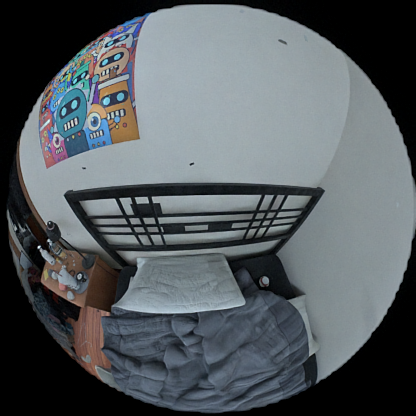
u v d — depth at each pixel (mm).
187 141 380
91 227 487
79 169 337
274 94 289
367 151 251
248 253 1055
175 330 421
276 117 348
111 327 372
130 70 178
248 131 381
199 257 831
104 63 115
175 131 350
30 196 252
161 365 272
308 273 663
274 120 356
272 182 550
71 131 228
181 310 461
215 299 510
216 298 514
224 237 802
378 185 224
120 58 130
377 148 182
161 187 408
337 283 418
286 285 739
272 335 400
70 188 372
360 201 341
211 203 584
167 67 206
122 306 419
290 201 665
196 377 258
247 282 736
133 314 490
